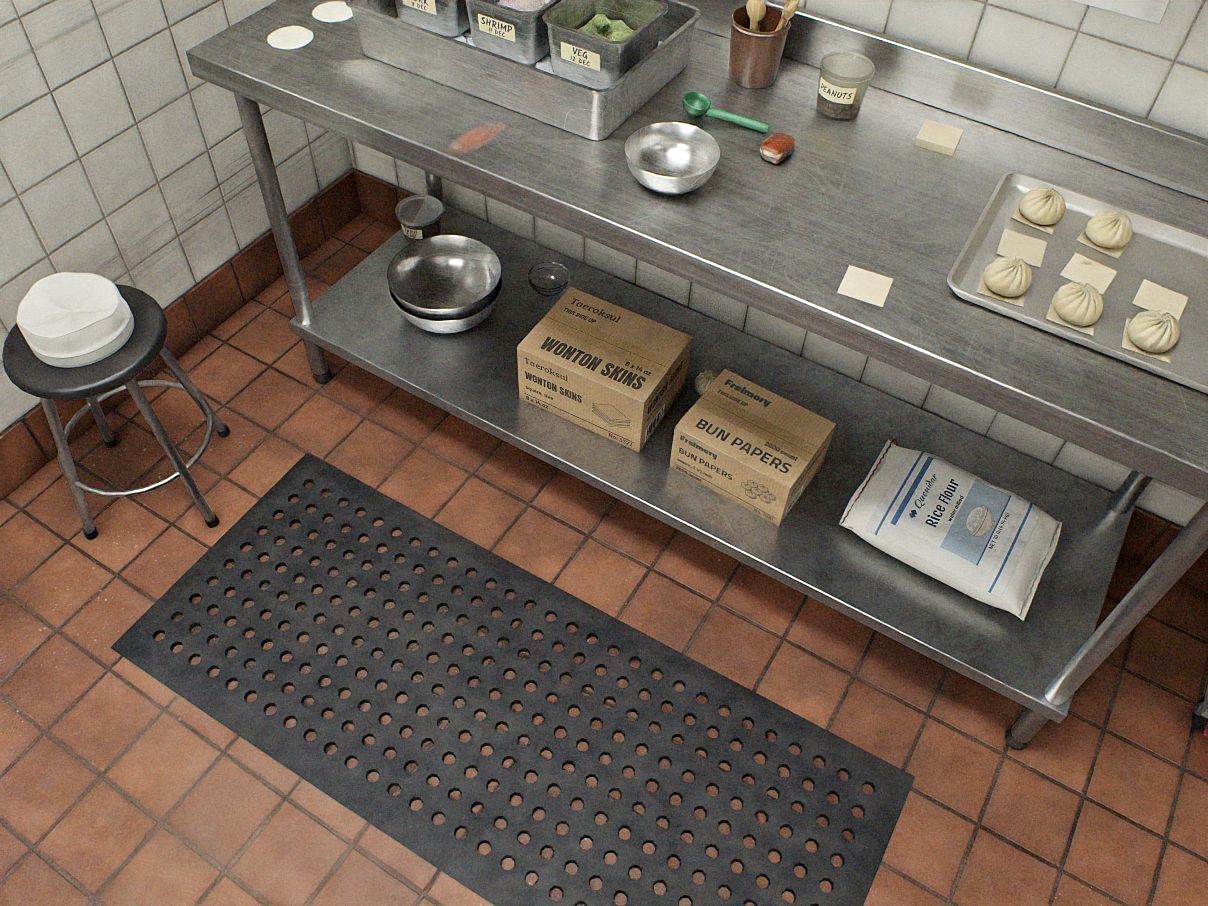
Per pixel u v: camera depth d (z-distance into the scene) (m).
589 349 2.020
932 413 2.206
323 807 1.766
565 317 2.078
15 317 2.006
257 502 2.186
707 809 1.776
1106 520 1.984
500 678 1.927
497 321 2.294
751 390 2.003
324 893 1.672
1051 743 1.886
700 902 1.673
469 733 1.862
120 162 2.067
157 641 1.951
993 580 1.797
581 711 1.889
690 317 2.323
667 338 2.047
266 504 2.175
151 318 1.879
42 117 1.866
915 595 1.857
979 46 1.610
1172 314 1.364
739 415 1.958
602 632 1.999
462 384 2.164
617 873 1.700
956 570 1.817
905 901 1.694
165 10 1.998
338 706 1.879
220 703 1.875
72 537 2.113
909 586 1.870
